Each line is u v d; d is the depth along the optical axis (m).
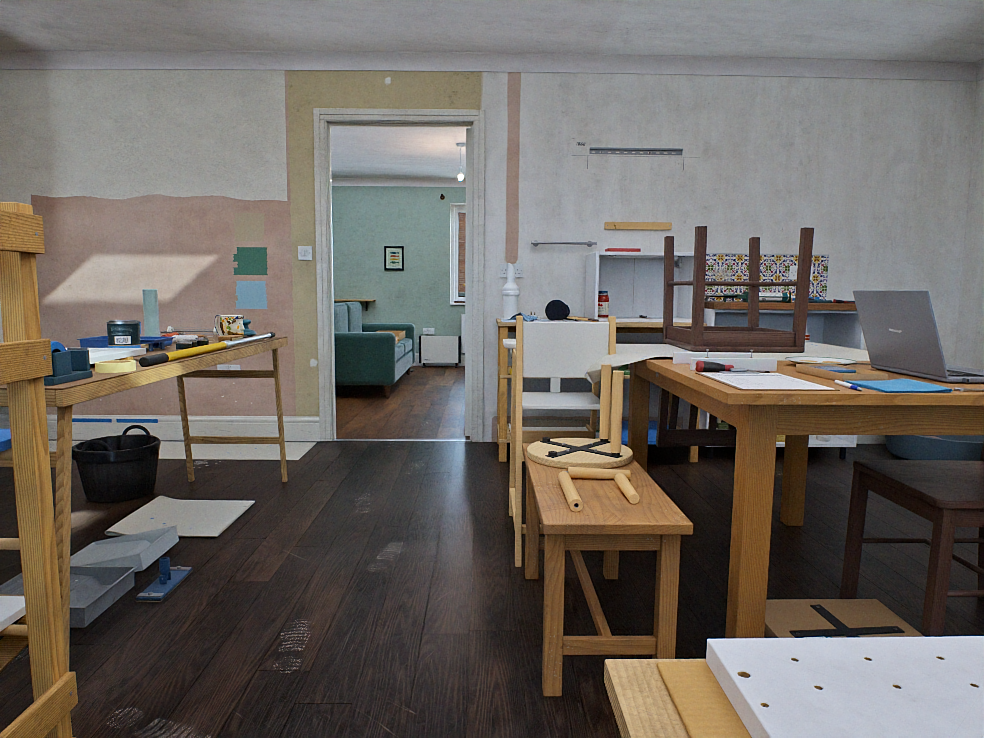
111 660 1.723
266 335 3.008
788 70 4.057
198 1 3.266
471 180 4.175
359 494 3.175
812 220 4.180
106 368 1.787
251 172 4.104
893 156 4.140
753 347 2.434
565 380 4.281
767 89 4.083
